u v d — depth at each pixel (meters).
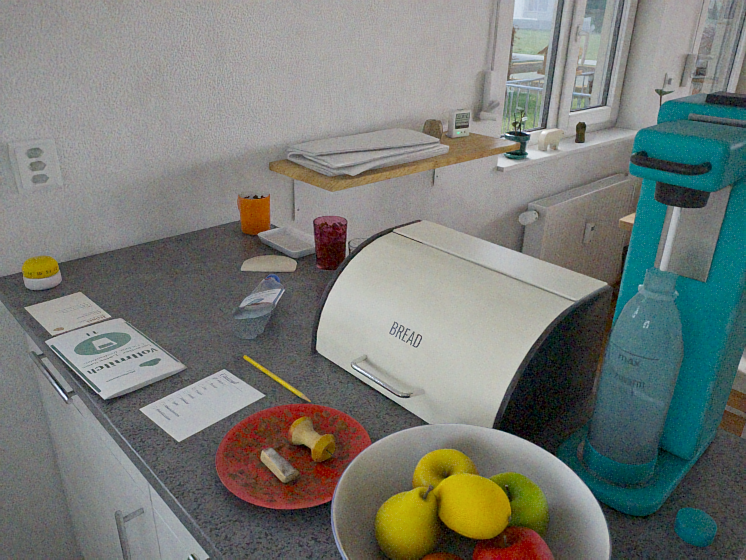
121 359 0.993
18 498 1.483
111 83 1.322
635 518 0.724
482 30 2.078
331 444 0.783
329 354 1.009
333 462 0.790
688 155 0.578
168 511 0.908
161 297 1.221
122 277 1.302
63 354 1.004
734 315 0.693
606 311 0.890
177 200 1.515
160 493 0.769
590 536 0.605
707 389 0.736
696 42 3.260
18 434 1.432
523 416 0.812
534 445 0.693
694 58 3.232
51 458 1.508
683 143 0.579
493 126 2.291
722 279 0.688
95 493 1.270
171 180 1.488
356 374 0.966
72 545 1.629
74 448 1.305
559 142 2.818
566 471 0.660
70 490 1.482
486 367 0.804
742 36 3.907
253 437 0.824
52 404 1.354
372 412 0.897
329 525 0.703
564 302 0.836
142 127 1.398
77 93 1.283
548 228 2.578
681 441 0.777
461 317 0.860
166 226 1.518
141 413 0.882
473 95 2.155
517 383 0.770
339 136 1.801
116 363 0.982
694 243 0.695
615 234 3.056
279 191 1.718
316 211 1.834
